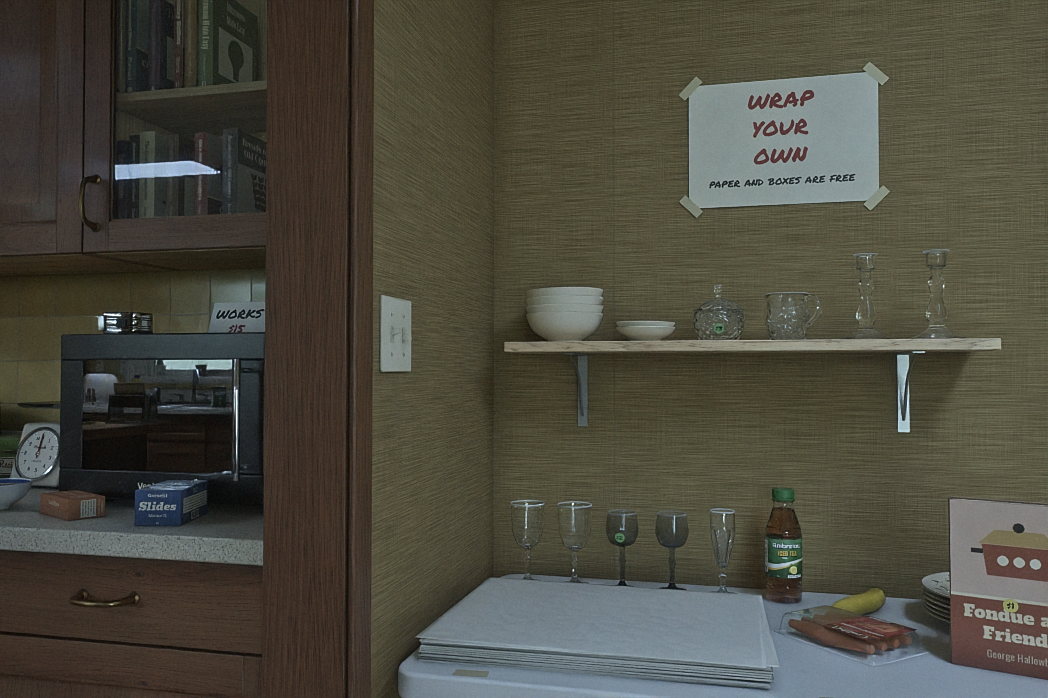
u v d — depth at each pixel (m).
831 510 1.674
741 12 1.739
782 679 1.188
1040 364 1.590
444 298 1.544
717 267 1.739
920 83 1.653
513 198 1.849
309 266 1.170
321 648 1.152
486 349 1.799
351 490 1.153
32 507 1.579
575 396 1.805
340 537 1.149
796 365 1.696
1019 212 1.605
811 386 1.689
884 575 1.648
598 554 1.785
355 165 1.163
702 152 1.749
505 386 1.843
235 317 1.748
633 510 1.769
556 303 1.646
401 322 1.333
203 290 2.024
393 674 1.309
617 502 1.778
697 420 1.741
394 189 1.323
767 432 1.707
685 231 1.756
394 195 1.323
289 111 1.184
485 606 1.438
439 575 1.511
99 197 1.729
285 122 1.185
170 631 1.345
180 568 1.343
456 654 1.248
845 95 1.683
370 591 1.196
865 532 1.658
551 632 1.297
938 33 1.647
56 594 1.399
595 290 1.666
